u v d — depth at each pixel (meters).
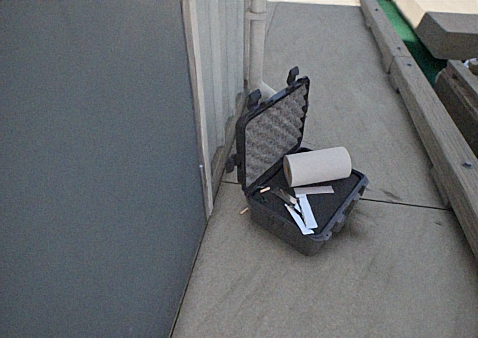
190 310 0.944
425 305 0.967
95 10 0.394
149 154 0.606
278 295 0.984
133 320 0.623
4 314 0.309
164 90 0.643
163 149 0.675
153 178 0.640
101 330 0.502
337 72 2.248
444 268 1.065
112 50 0.441
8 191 0.297
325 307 0.957
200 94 0.883
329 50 2.570
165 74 0.639
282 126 1.189
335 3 3.715
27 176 0.317
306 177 1.132
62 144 0.363
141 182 0.585
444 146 1.346
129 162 0.529
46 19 0.318
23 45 0.295
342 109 1.856
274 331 0.902
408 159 1.509
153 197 0.651
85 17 0.377
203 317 0.929
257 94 0.954
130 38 0.486
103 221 0.470
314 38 2.782
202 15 0.920
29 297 0.339
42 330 0.366
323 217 1.073
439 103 1.630
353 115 1.807
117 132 0.480
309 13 3.378
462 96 2.027
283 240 1.132
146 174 0.603
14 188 0.303
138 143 0.554
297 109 1.187
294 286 1.007
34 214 0.333
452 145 1.352
